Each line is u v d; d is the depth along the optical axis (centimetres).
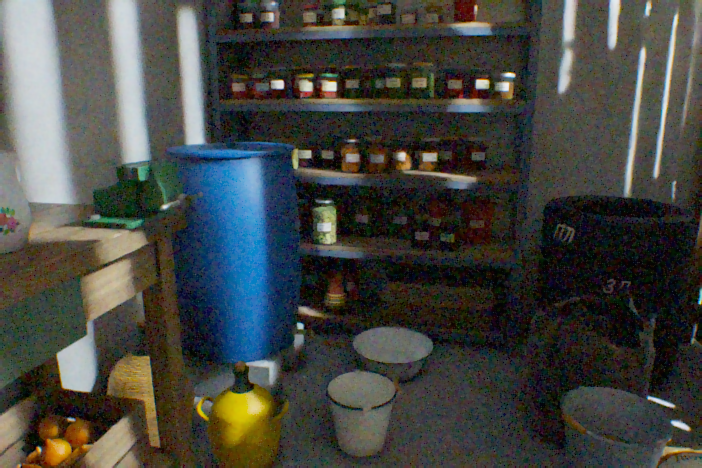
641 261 185.5
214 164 170.7
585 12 222.6
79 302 92.1
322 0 246.1
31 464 108.5
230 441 149.7
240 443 149.5
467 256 225.9
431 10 233.3
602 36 223.4
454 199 255.4
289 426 180.5
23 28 132.8
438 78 243.2
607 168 236.2
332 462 162.1
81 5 152.7
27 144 136.9
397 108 216.5
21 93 133.8
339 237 253.7
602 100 229.7
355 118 256.5
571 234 197.1
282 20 252.6
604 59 225.5
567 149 238.1
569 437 144.3
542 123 237.8
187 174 173.9
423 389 204.1
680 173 229.7
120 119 174.4
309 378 212.3
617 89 227.2
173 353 126.2
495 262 223.2
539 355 172.3
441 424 181.6
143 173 101.8
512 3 228.3
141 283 113.6
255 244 178.3
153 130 193.5
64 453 114.7
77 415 129.9
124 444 117.5
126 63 175.5
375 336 231.5
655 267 188.4
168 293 122.7
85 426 122.6
